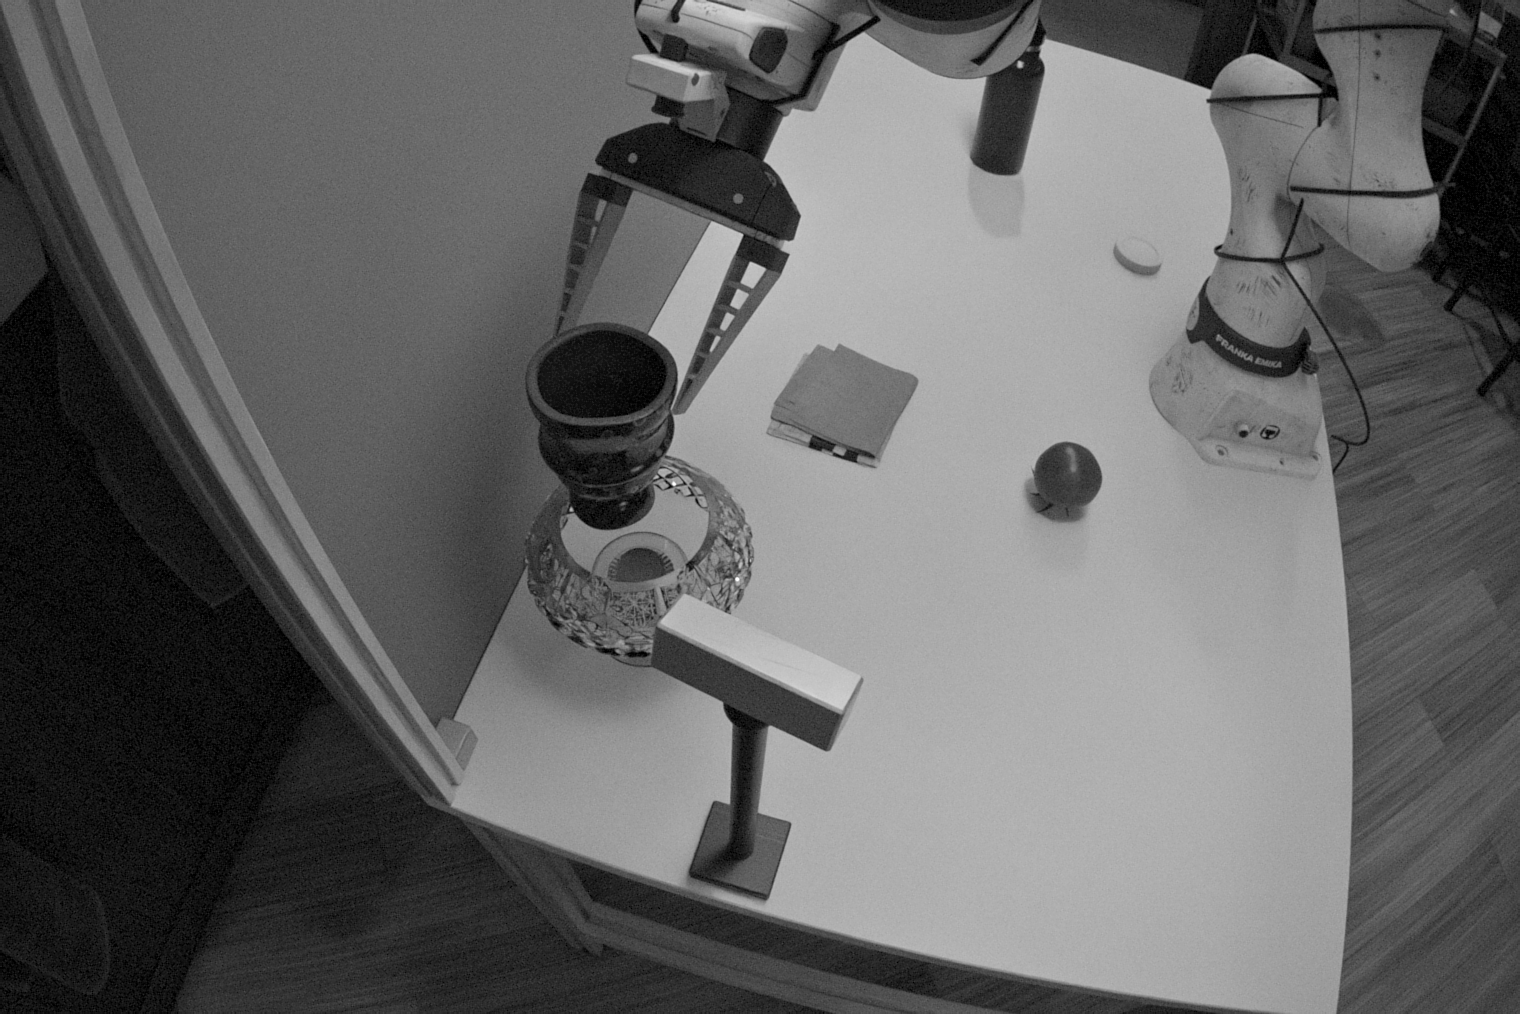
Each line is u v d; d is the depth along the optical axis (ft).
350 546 1.652
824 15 1.424
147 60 0.816
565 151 2.076
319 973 4.038
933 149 3.881
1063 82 4.405
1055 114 4.173
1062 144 3.998
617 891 4.414
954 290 3.313
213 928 4.098
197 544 3.338
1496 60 5.638
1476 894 4.211
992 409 2.980
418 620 2.011
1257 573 2.643
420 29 1.346
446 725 2.219
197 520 3.291
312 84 1.142
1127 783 2.260
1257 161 2.229
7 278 2.227
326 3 1.092
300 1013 3.901
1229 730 2.341
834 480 2.793
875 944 2.045
